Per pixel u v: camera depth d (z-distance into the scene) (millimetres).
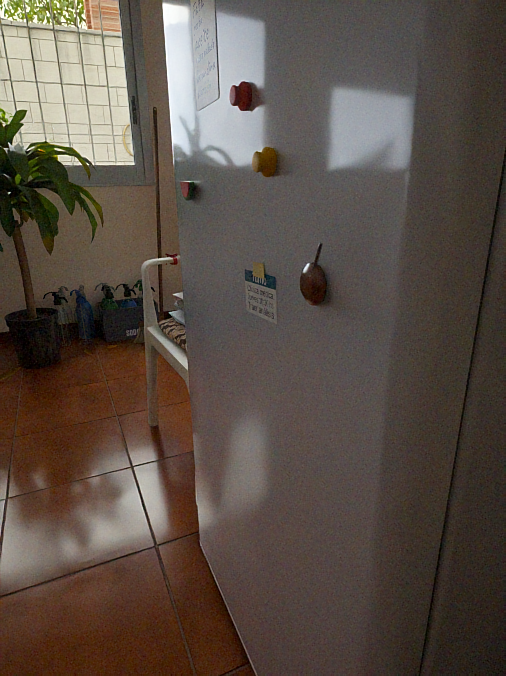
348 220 357
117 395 2006
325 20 346
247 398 636
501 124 279
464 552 417
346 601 456
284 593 616
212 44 557
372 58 305
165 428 1732
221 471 823
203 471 957
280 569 617
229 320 657
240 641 927
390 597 401
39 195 2095
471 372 352
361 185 336
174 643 925
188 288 844
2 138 2019
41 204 1977
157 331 1549
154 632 948
